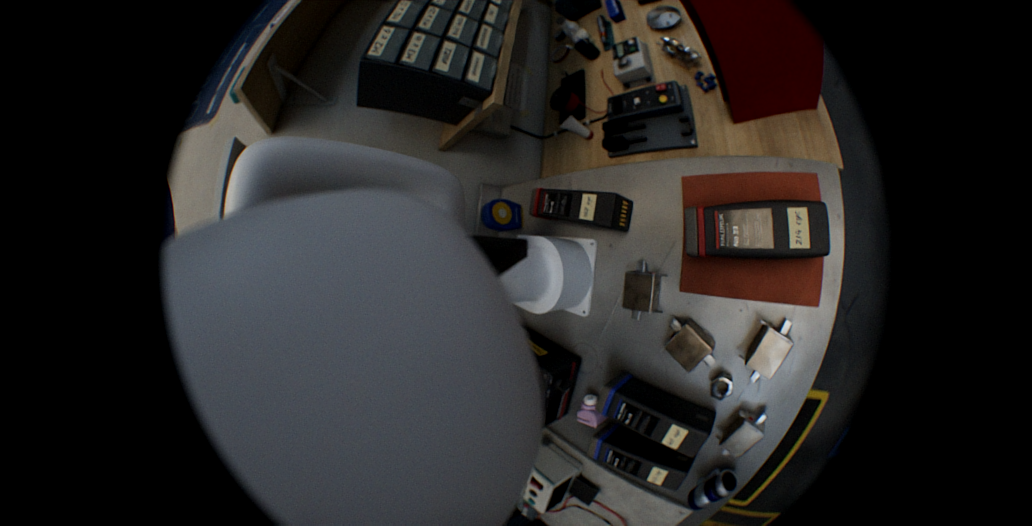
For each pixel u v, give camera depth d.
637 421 0.229
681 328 0.229
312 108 0.274
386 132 0.404
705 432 0.159
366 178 0.164
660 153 0.397
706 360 0.207
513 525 0.397
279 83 0.156
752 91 0.166
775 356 0.128
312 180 0.127
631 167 0.314
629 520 0.214
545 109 0.668
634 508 0.219
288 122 0.242
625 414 0.245
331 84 0.285
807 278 0.116
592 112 0.526
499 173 0.604
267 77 0.108
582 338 0.383
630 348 0.310
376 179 0.172
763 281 0.165
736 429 0.141
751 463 0.110
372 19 0.276
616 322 0.333
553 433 0.411
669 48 0.305
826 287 0.094
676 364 0.251
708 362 0.204
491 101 0.291
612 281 0.343
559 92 0.535
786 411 0.103
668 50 0.309
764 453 0.101
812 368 0.090
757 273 0.172
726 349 0.199
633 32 0.384
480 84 0.320
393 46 0.213
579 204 0.324
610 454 0.249
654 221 0.290
